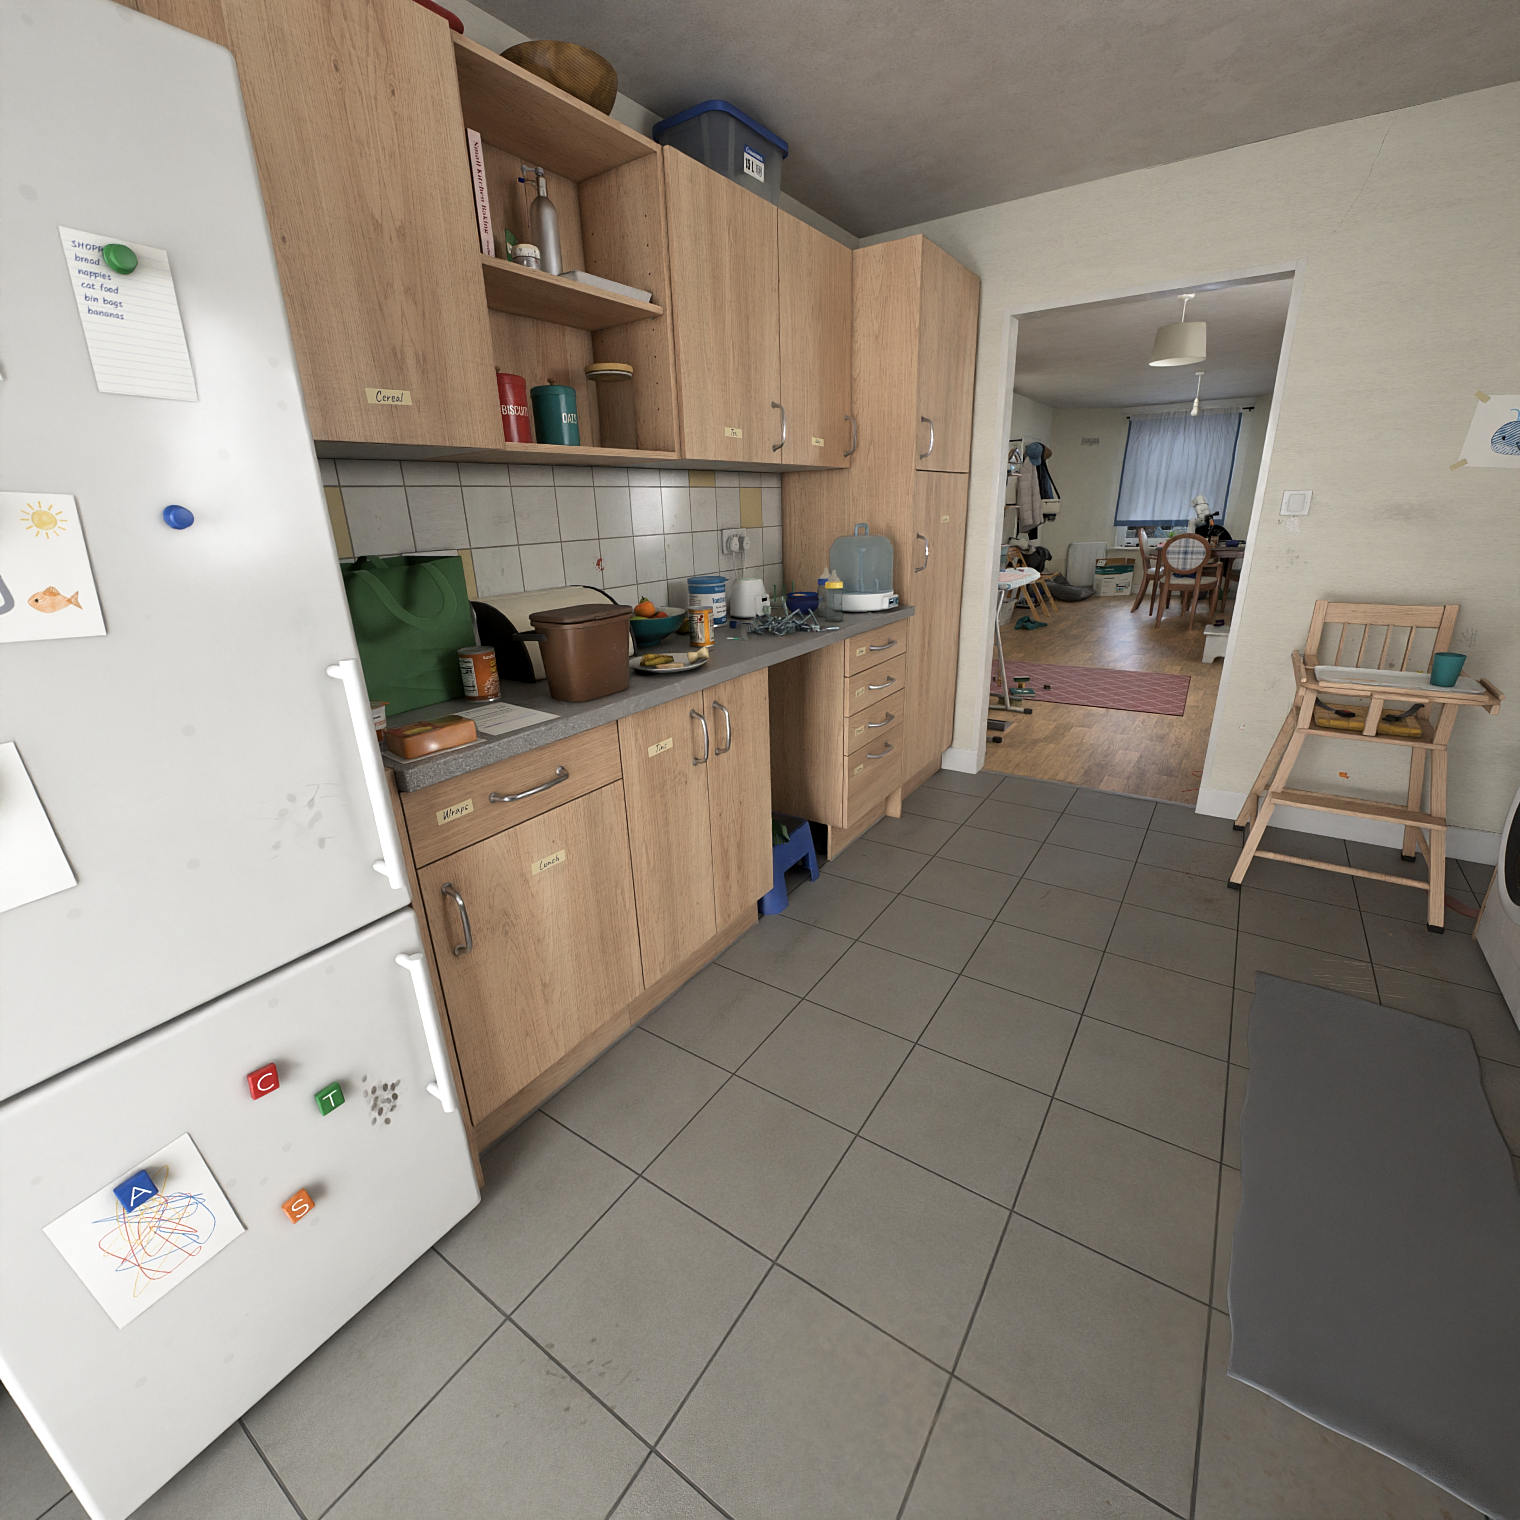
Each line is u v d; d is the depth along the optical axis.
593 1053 1.751
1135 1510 0.934
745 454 2.168
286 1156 1.025
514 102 1.481
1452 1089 1.570
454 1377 1.112
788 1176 1.438
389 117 1.195
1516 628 2.306
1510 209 2.048
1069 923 2.263
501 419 1.491
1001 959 2.098
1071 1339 1.135
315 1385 1.104
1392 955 2.045
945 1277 1.237
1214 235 2.442
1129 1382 1.075
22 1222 0.784
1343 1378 1.060
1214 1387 1.063
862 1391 1.078
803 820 2.547
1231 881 2.427
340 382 1.205
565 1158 1.495
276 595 0.898
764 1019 1.886
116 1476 0.900
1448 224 2.127
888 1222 1.337
